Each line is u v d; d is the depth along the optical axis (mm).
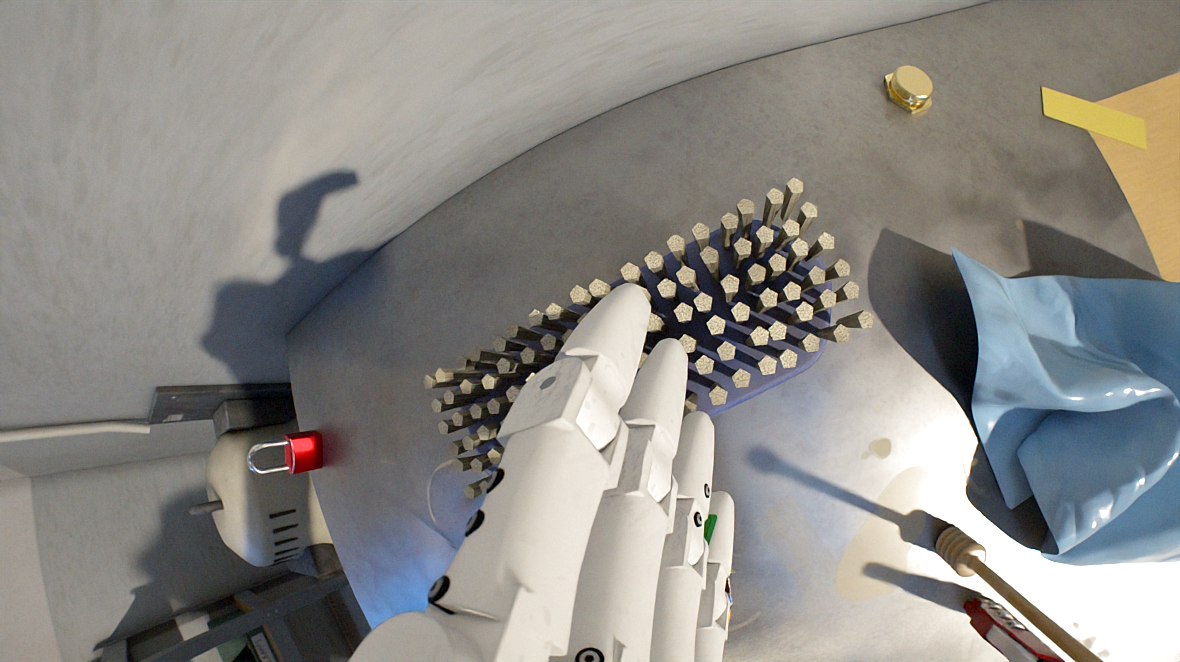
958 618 117
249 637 511
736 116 179
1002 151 114
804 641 154
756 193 177
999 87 110
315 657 790
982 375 104
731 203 182
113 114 63
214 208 138
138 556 471
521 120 198
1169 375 62
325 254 246
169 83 69
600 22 136
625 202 202
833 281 162
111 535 431
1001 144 114
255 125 111
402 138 174
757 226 122
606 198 206
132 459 514
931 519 133
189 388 323
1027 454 101
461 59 137
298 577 904
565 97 188
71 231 84
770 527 170
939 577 126
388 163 189
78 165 66
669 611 54
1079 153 92
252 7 65
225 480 355
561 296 214
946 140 130
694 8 133
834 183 160
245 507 354
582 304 124
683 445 88
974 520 121
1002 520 113
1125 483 60
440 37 119
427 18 106
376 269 274
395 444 261
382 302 269
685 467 82
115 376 210
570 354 63
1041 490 90
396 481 261
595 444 54
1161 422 52
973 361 129
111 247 108
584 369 55
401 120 160
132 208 100
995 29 105
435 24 111
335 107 130
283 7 71
